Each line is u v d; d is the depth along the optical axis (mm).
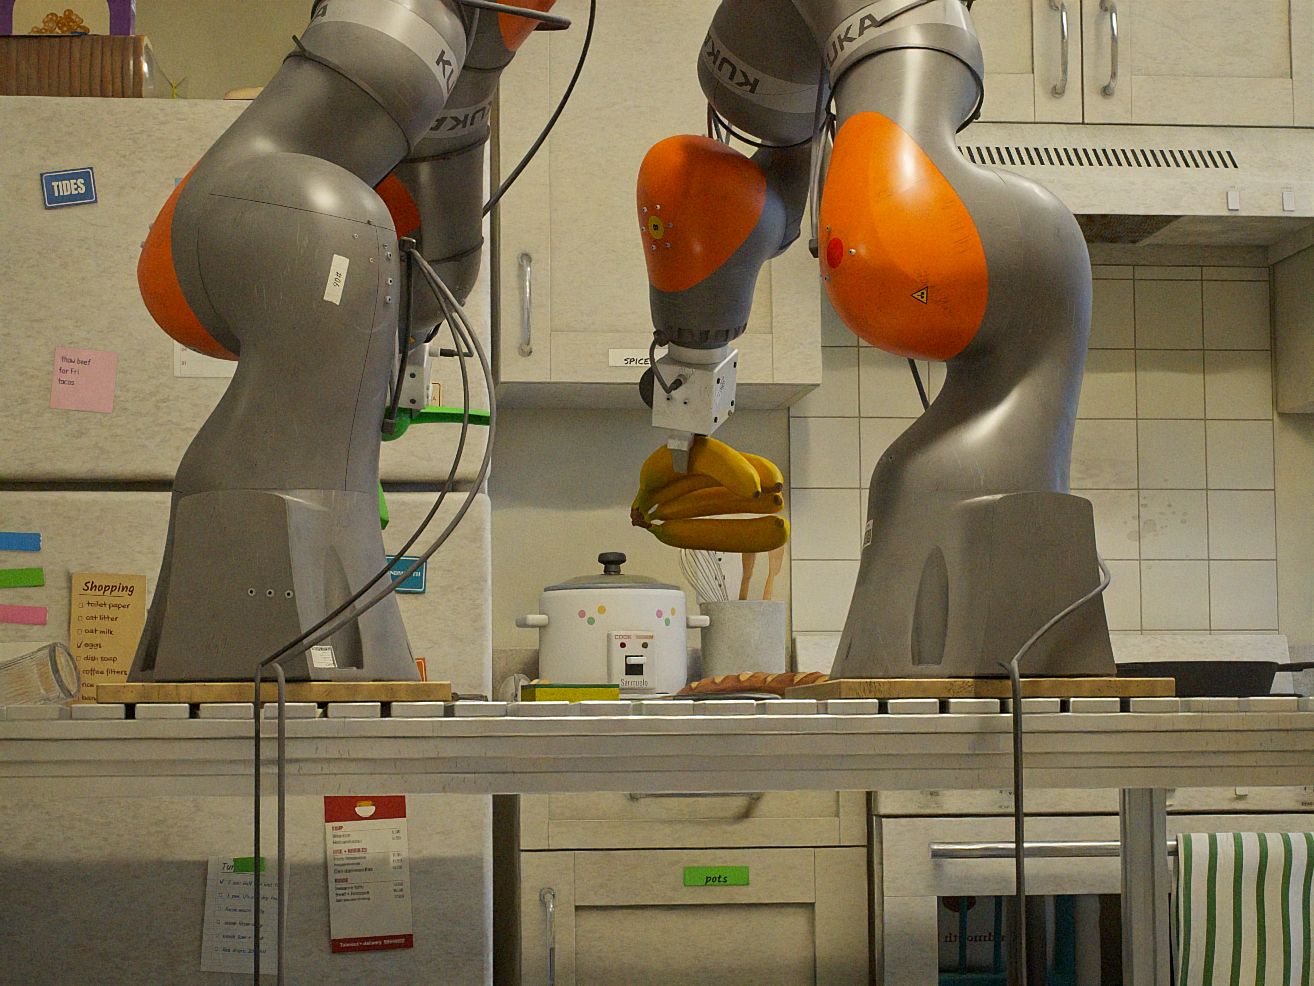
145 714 2483
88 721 2477
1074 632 2602
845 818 4167
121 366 3960
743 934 4144
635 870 4126
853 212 2674
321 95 2705
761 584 4800
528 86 4486
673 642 4503
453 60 2764
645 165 3137
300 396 2576
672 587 4524
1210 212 4474
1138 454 4887
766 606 4594
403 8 2731
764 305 4511
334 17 2731
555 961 4102
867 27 2787
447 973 3947
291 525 2527
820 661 4745
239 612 2515
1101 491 4874
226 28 4768
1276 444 4923
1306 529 4917
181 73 4754
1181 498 4889
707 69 3029
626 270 4490
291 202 2585
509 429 4771
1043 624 2593
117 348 3961
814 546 4809
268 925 3923
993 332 2690
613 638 4442
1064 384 2703
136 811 3916
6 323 3946
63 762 2492
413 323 3094
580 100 4502
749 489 3157
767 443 4820
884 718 2552
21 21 4354
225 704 2491
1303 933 4105
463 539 3996
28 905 3889
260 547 2517
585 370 4462
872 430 4836
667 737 2540
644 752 2537
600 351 4467
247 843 3929
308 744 2505
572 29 4509
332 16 2734
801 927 4155
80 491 3954
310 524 2570
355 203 2608
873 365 4845
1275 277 4933
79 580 3921
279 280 2574
